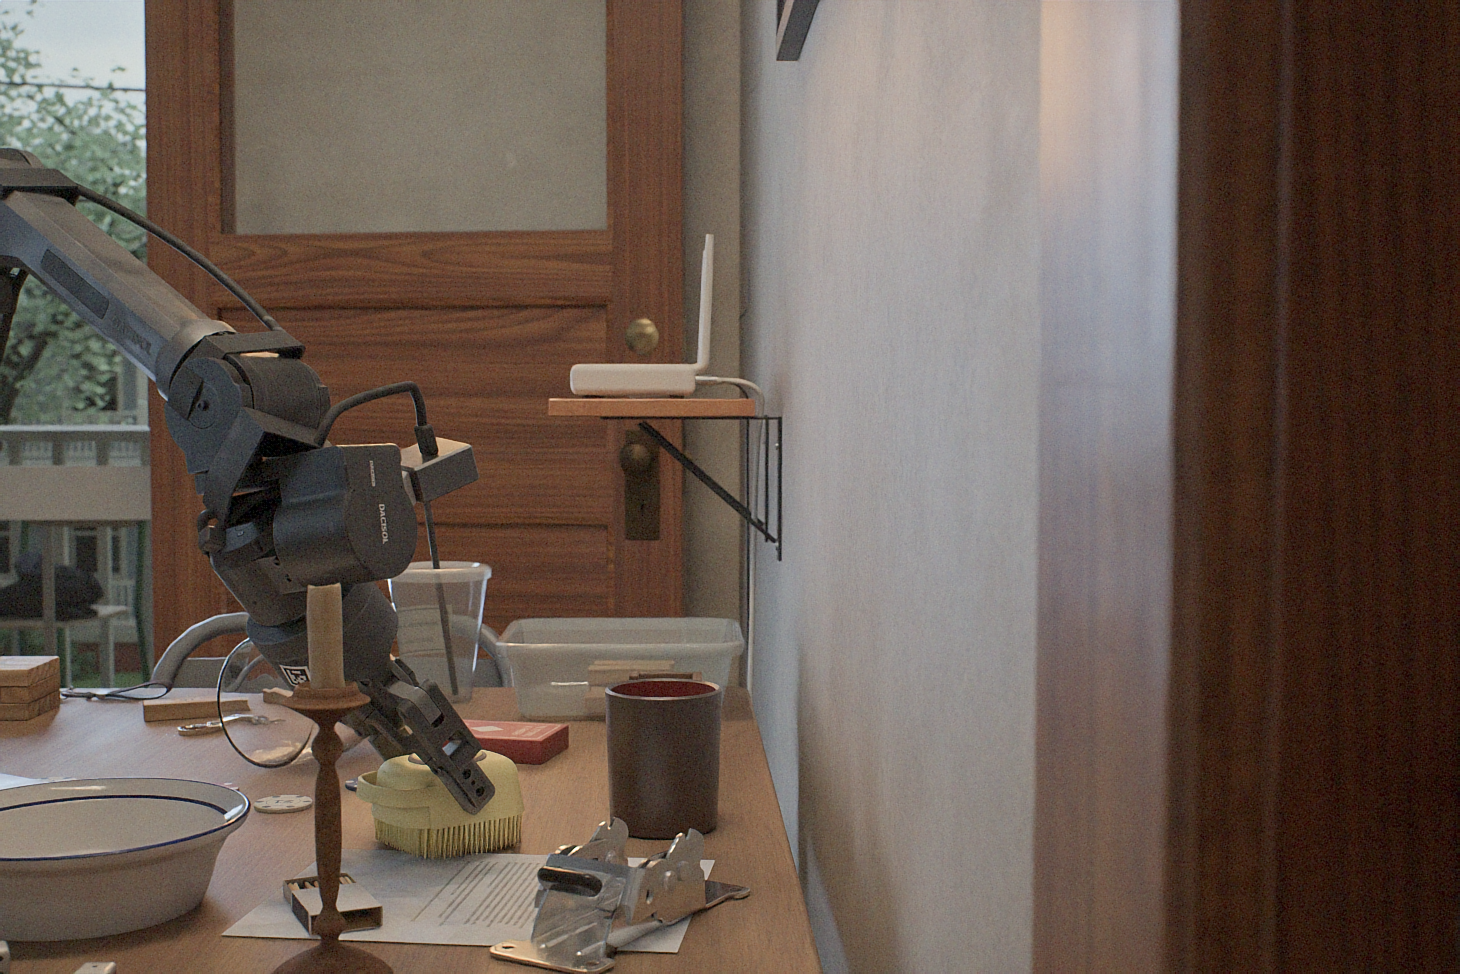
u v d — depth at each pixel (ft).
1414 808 1.030
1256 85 1.020
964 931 2.120
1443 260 1.013
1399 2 1.004
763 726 6.856
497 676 5.833
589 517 8.650
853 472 3.427
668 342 8.542
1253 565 1.035
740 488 9.184
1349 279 1.012
